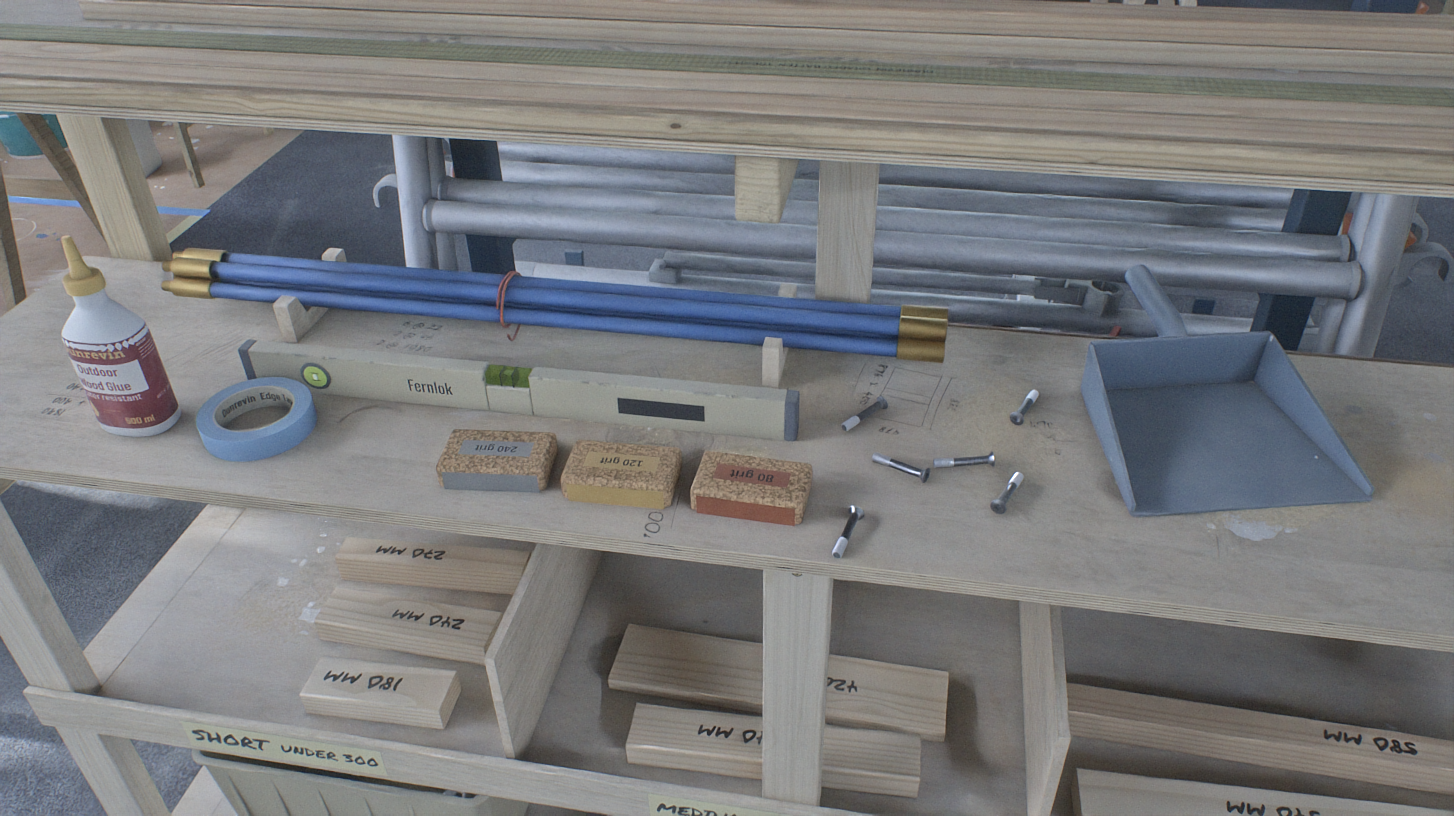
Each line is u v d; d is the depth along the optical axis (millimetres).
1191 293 2204
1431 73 945
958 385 1175
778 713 1134
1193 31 961
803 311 1182
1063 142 807
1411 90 871
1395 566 947
